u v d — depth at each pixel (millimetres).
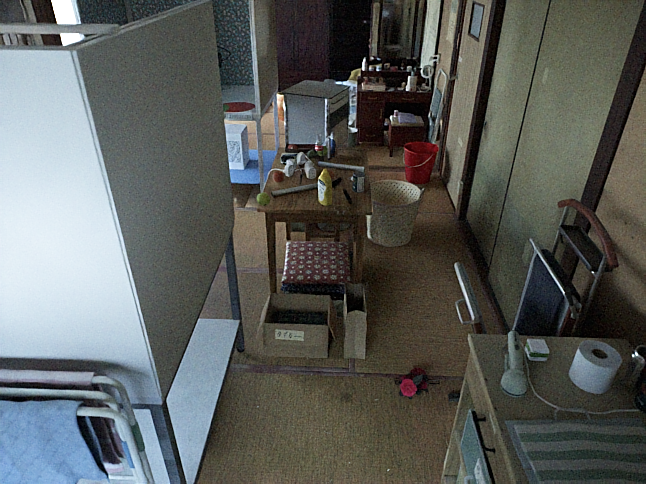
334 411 2222
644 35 1492
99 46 922
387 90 4953
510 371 1309
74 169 953
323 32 6046
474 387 1485
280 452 2039
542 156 2284
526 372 1382
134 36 1076
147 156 1166
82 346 1209
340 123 4022
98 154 942
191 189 1520
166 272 1316
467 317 2799
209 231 1746
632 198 1550
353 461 2006
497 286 2880
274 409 2229
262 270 3191
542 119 2296
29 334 1194
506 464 1152
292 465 1988
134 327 1169
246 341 2614
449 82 4259
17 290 1121
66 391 1135
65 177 962
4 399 1212
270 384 2356
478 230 3431
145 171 1156
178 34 1364
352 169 2876
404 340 2630
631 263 1545
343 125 4097
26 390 1137
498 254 2878
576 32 1981
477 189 3486
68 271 1086
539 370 1389
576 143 1954
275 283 2746
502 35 3025
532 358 1414
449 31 4367
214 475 1947
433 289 3029
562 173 2071
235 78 4190
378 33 4944
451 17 4301
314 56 6202
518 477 1105
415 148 4477
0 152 939
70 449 1149
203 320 2414
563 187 2058
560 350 1459
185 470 1719
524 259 2469
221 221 1921
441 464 1997
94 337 1192
